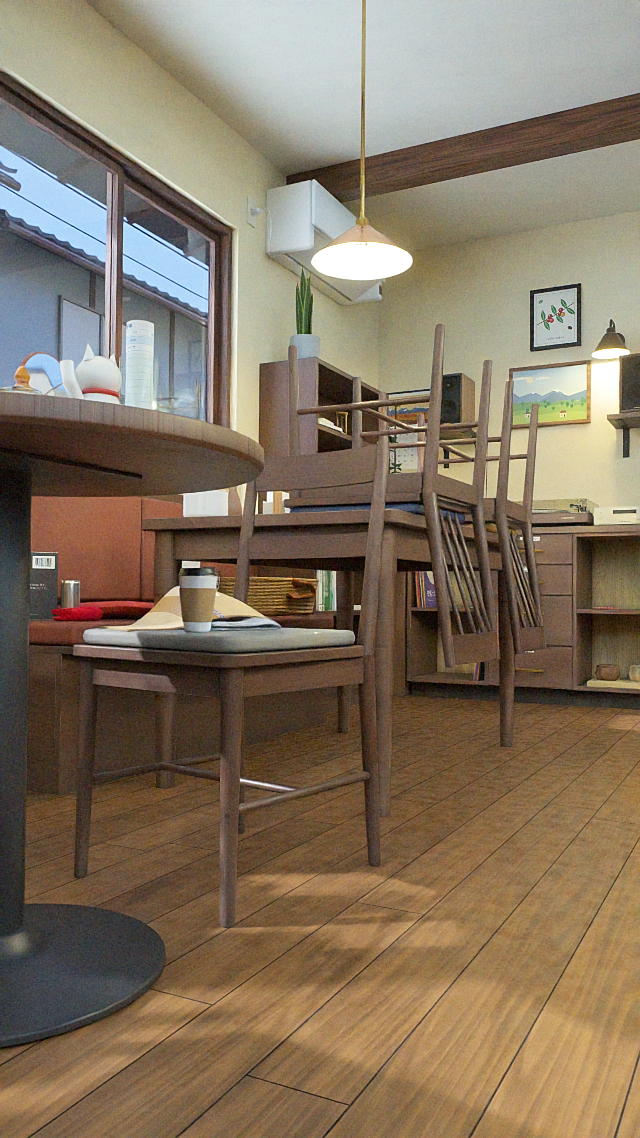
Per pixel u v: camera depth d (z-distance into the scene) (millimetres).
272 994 1123
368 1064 957
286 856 1720
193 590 1467
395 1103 883
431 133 3747
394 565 2069
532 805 2163
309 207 3864
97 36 2981
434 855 1736
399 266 2785
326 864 1671
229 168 3703
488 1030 1034
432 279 4958
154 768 1704
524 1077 933
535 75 3326
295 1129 839
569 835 1891
